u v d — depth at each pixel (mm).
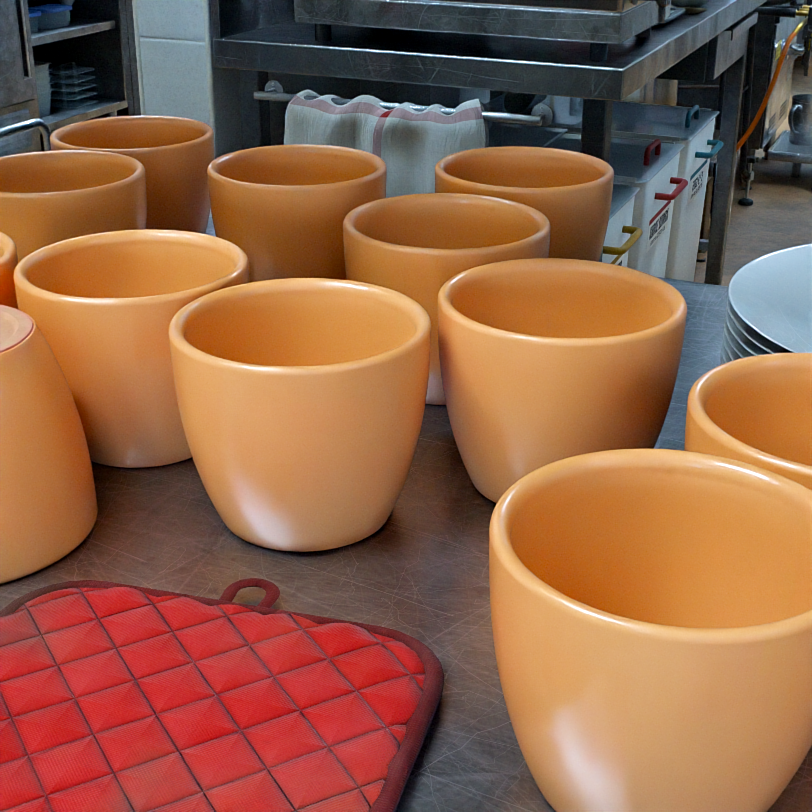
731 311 713
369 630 513
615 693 371
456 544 594
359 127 2039
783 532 442
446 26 2017
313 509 564
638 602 477
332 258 824
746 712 368
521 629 389
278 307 632
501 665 414
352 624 517
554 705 388
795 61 7320
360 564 577
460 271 683
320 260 821
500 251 685
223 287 631
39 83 5373
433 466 666
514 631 394
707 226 3839
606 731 379
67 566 574
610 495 462
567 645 374
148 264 713
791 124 4709
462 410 604
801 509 432
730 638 356
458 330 586
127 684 477
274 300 630
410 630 530
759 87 4482
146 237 708
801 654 366
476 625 534
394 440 565
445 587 560
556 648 377
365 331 631
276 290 629
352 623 518
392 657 494
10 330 573
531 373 568
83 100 5225
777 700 370
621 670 366
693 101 4593
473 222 784
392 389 550
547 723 395
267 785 427
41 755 440
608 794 395
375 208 763
